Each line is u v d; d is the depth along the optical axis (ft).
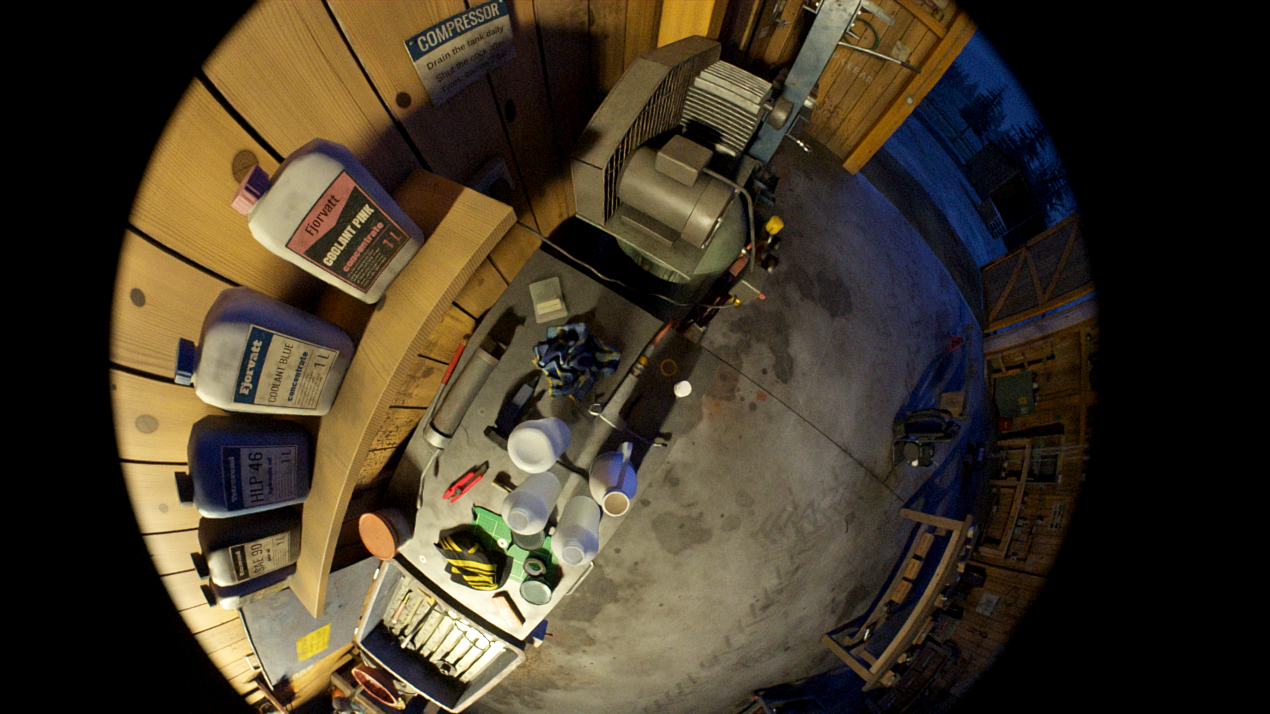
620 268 3.028
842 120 5.248
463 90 0.855
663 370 2.197
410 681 1.426
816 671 3.364
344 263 0.590
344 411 0.764
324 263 0.521
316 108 0.355
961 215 7.250
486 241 0.898
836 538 4.406
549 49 1.001
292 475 0.586
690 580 4.356
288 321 0.472
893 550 4.164
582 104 1.636
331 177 0.389
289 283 0.659
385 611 2.076
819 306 5.408
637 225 1.904
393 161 0.841
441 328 1.939
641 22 1.234
